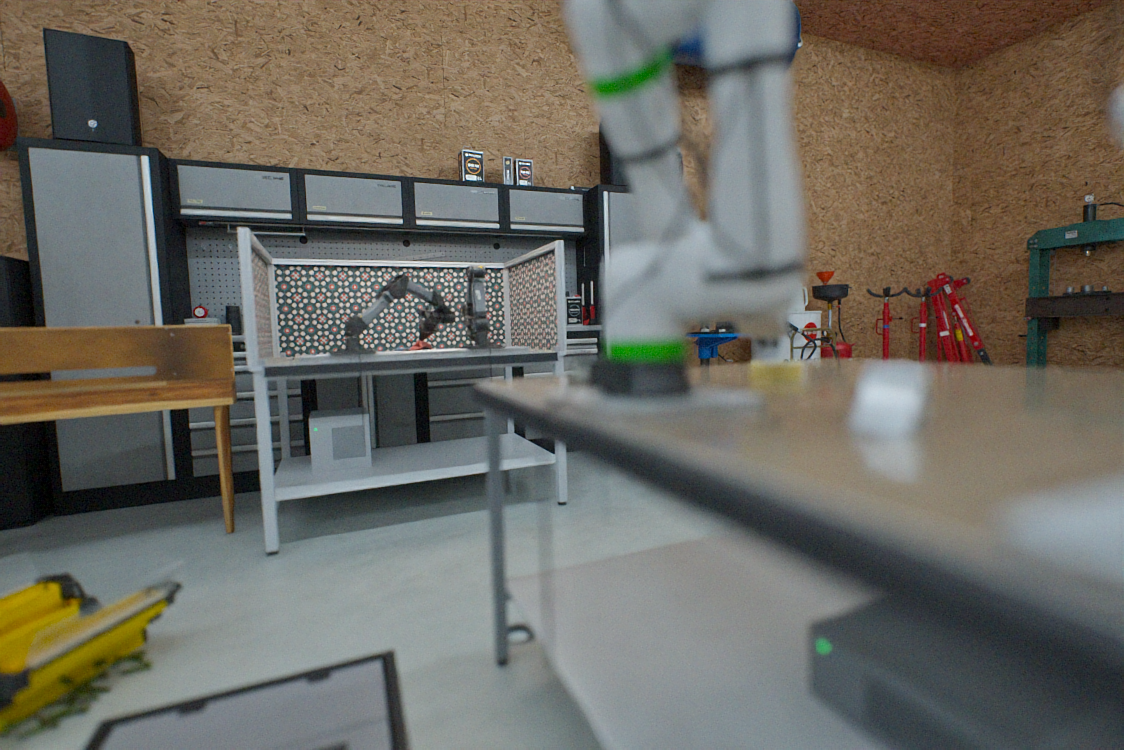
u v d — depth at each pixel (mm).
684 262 797
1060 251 5251
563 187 4330
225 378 2439
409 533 2451
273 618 1744
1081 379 1069
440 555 2198
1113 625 231
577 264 4351
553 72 4244
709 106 4820
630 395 840
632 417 745
